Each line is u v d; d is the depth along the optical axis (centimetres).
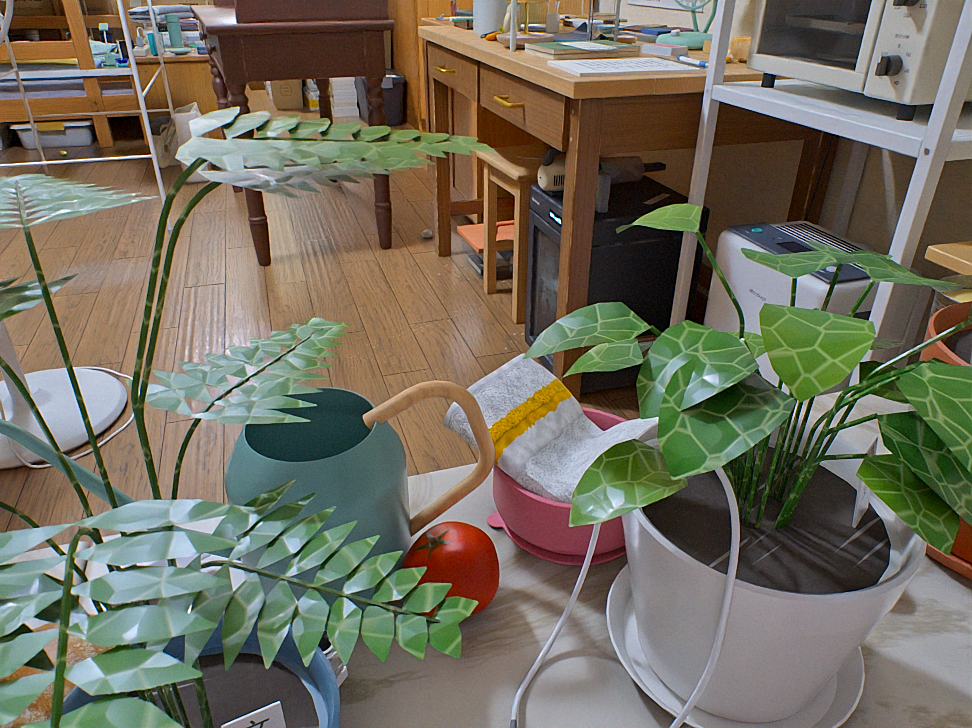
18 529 130.7
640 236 154.3
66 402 160.2
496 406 51.2
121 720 13.6
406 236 270.6
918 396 24.9
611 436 51.9
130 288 226.5
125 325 203.6
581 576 44.1
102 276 234.9
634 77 125.2
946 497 29.2
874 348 40.2
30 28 525.5
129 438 155.7
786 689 36.7
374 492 42.5
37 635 15.1
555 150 161.1
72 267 241.6
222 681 32.9
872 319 98.4
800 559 35.9
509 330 202.2
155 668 14.5
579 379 155.7
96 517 18.0
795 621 32.4
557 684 42.2
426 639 21.0
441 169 236.7
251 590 22.1
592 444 53.8
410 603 22.2
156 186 328.1
